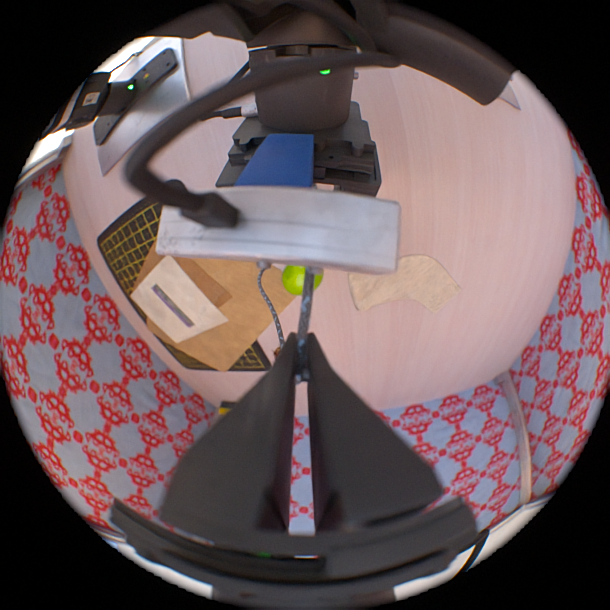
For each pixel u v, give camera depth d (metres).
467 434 0.454
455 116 0.129
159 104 0.121
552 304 0.281
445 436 0.487
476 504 0.213
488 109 0.094
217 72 0.111
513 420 0.380
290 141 0.073
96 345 0.295
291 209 0.061
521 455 0.240
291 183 0.064
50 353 0.143
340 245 0.061
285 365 0.066
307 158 0.068
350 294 0.325
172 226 0.063
